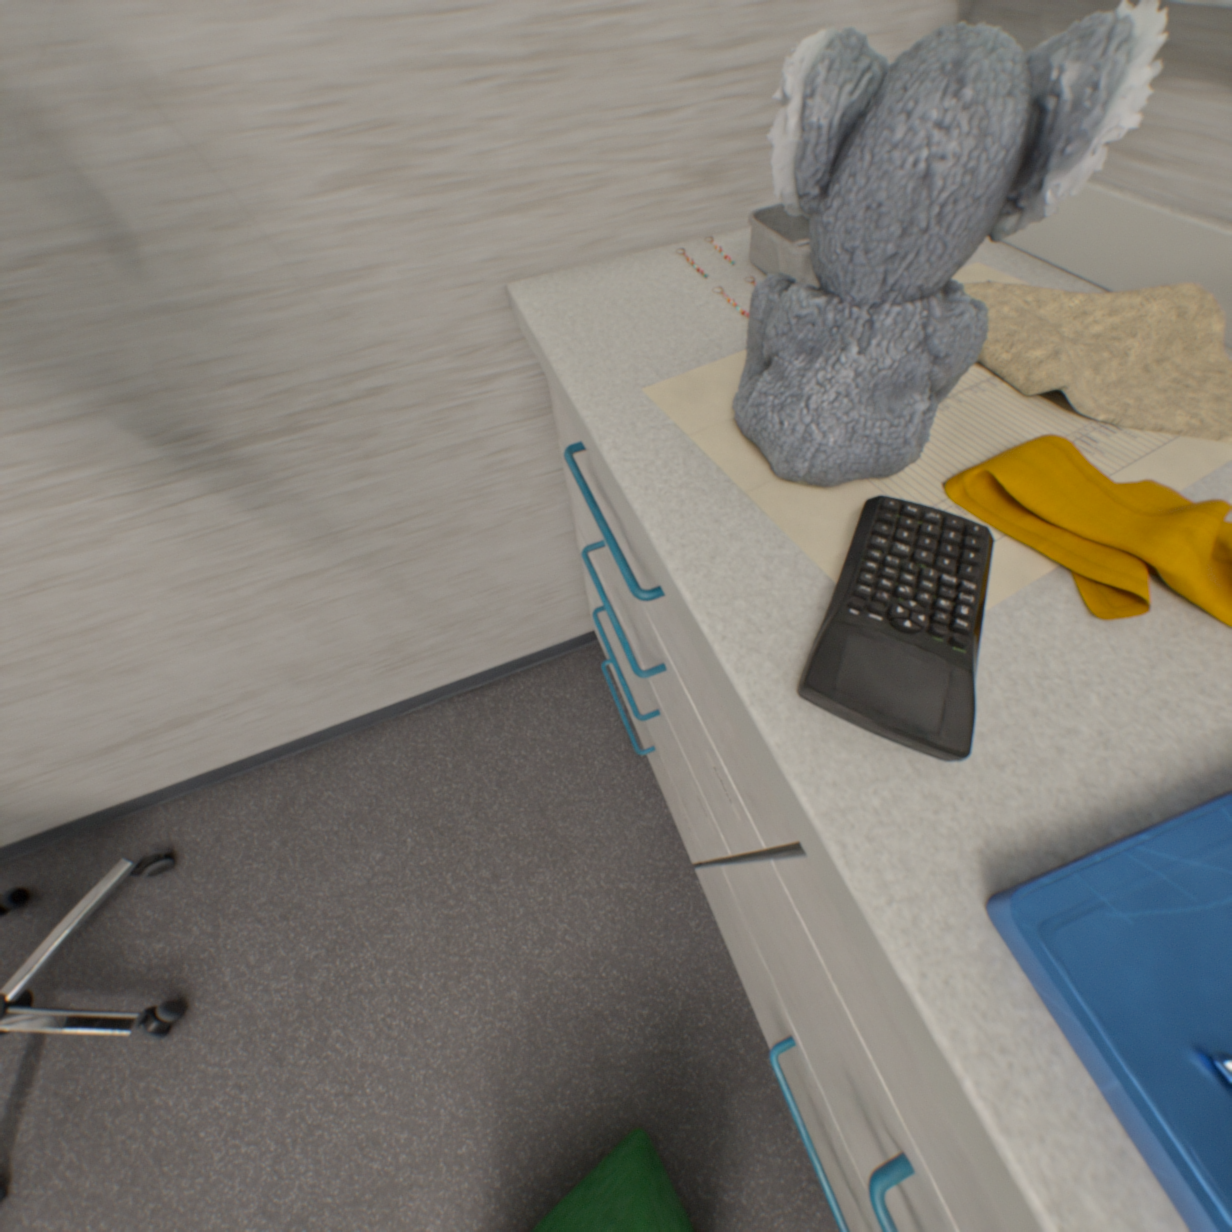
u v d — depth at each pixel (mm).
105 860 1037
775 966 484
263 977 908
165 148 345
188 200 369
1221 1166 143
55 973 929
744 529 293
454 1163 761
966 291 400
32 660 659
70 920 883
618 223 493
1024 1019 164
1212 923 175
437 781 1092
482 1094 803
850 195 215
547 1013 856
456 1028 852
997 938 177
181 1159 780
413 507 690
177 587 651
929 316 239
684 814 747
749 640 251
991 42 179
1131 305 347
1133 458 308
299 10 319
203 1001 892
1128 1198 141
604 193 467
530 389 608
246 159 363
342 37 334
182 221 377
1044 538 269
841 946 285
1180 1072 154
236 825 1063
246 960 924
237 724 970
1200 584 236
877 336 243
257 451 543
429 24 344
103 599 623
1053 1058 159
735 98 445
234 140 353
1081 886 183
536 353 461
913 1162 293
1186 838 190
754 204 527
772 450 291
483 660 1137
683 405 365
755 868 423
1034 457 281
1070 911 179
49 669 682
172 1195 758
